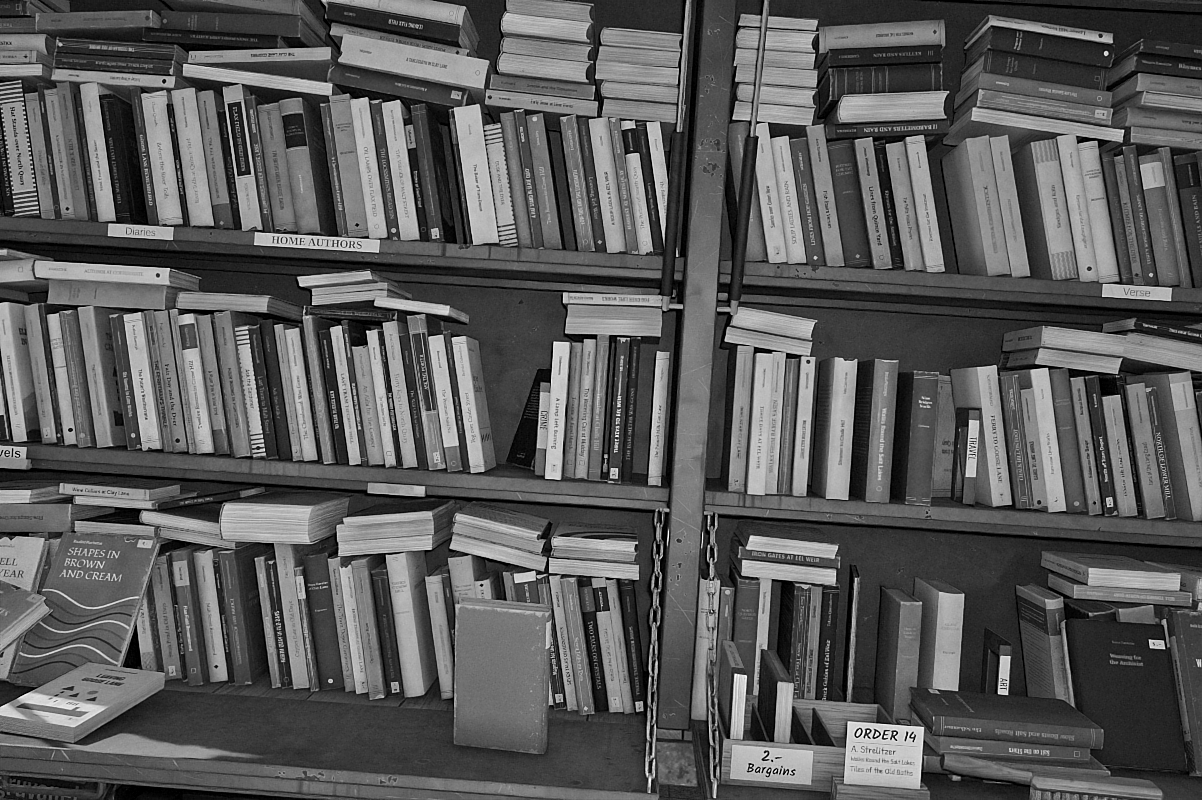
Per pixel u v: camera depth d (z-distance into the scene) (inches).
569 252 64.18
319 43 69.69
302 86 65.48
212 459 64.89
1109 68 67.87
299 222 65.36
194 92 65.69
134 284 66.29
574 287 75.01
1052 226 63.99
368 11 65.45
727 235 75.64
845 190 64.45
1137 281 64.10
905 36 64.55
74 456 65.16
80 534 65.64
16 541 65.31
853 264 64.46
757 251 64.64
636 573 65.07
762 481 63.48
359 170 65.36
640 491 64.07
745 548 64.97
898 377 67.32
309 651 65.71
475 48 70.74
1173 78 64.31
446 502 70.03
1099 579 64.49
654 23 75.77
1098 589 64.42
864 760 51.16
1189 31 74.59
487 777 52.14
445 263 64.53
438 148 67.90
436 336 65.38
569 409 65.63
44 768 50.63
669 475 68.07
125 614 63.02
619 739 59.30
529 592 65.29
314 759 53.07
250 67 66.80
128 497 66.53
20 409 66.24
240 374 65.57
